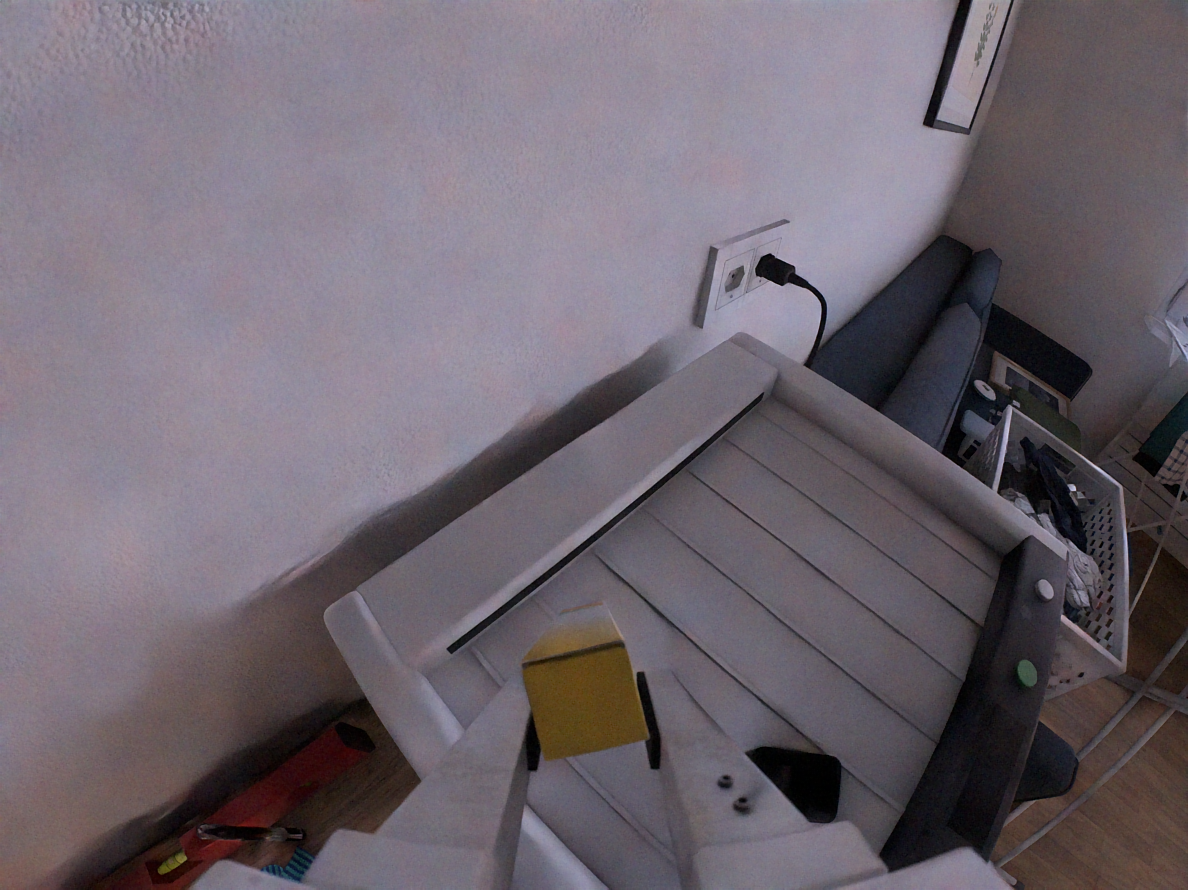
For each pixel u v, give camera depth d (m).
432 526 0.318
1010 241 1.405
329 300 0.175
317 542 0.243
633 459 0.302
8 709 0.107
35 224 0.072
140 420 0.133
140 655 0.171
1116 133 0.868
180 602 0.183
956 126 0.779
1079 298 1.276
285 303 0.161
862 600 0.261
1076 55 0.825
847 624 0.253
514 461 0.348
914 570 0.275
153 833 0.225
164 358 0.131
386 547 0.293
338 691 0.339
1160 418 1.002
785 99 0.318
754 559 0.285
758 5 0.230
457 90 0.158
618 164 0.247
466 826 0.051
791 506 0.314
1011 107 1.117
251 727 0.272
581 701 0.084
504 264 0.236
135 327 0.116
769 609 0.259
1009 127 1.167
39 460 0.102
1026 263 1.395
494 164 0.194
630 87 0.216
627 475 0.293
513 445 0.336
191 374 0.143
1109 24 0.675
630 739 0.082
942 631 0.245
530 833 0.155
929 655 0.234
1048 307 1.401
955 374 0.755
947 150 0.913
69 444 0.111
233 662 0.231
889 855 0.152
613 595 0.266
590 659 0.086
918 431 0.626
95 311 0.101
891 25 0.360
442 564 0.244
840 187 0.508
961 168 1.253
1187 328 0.887
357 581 0.288
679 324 0.411
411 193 0.174
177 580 0.176
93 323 0.103
